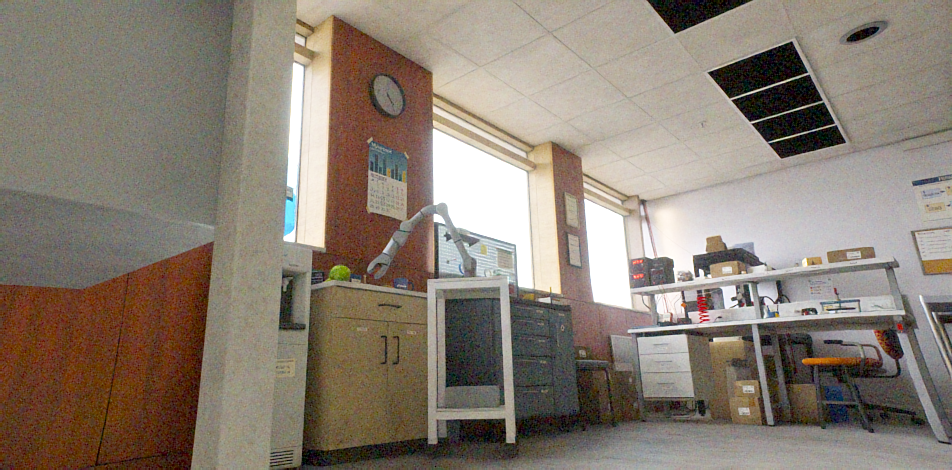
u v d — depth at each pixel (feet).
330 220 10.470
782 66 13.872
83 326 7.231
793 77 14.399
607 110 15.827
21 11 1.326
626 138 17.691
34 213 1.393
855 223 19.034
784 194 20.536
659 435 11.416
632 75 14.066
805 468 7.247
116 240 1.648
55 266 1.956
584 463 7.730
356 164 11.222
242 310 1.354
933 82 15.272
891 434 12.400
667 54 13.217
